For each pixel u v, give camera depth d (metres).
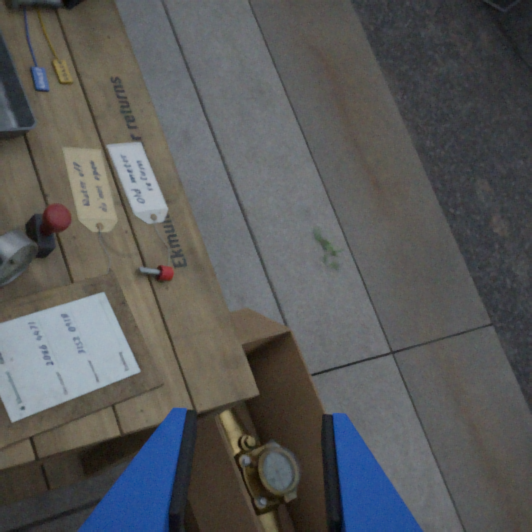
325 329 1.901
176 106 1.901
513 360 2.277
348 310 1.975
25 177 1.046
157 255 1.116
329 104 2.259
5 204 1.015
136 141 1.172
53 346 0.972
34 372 0.946
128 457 1.331
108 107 1.167
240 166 1.943
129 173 1.141
